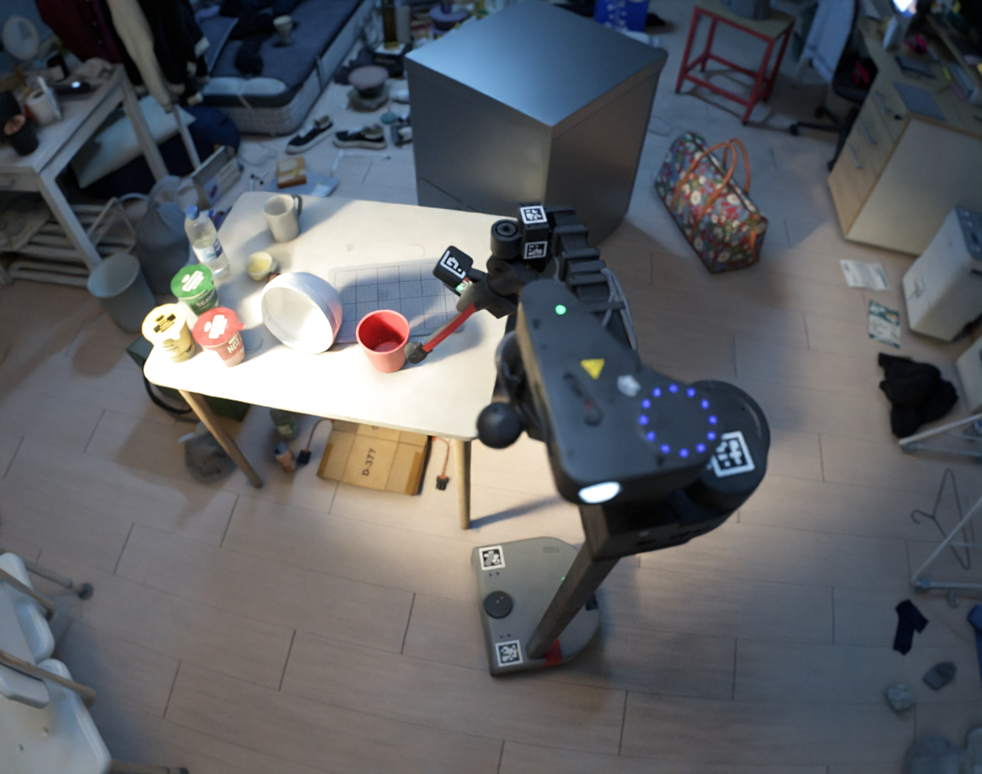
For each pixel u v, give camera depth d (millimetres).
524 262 891
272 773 1434
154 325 1238
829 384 2125
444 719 1535
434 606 1713
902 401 1972
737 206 2214
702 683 1574
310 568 1769
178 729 1482
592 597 1621
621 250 2479
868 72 2559
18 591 1209
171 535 1810
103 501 1863
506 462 1967
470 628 1678
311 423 2041
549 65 1843
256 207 1587
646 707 1544
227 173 2642
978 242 1879
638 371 493
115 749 1429
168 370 1300
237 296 1416
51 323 2280
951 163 2058
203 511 1859
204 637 1638
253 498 1889
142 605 1679
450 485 1923
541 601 1569
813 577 1732
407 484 1893
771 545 1797
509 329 2256
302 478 1930
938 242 2092
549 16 2045
